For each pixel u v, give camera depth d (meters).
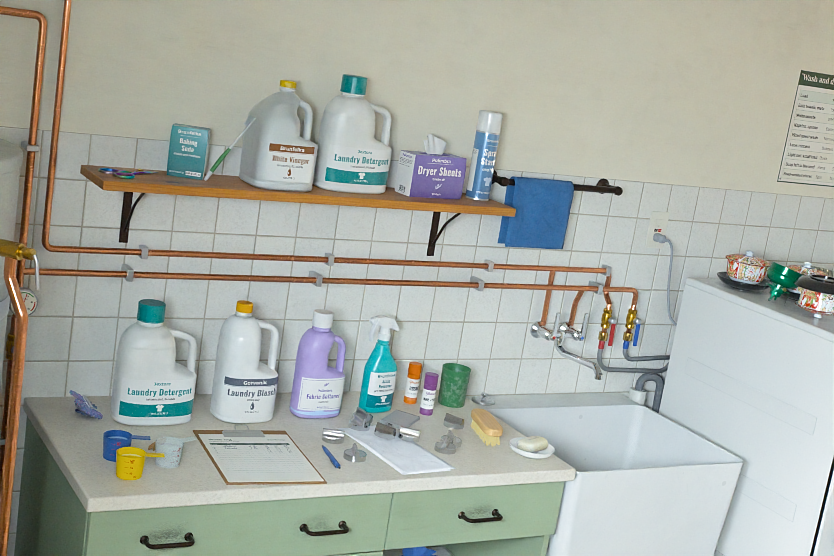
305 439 3.000
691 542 3.409
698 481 3.345
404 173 3.222
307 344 3.105
